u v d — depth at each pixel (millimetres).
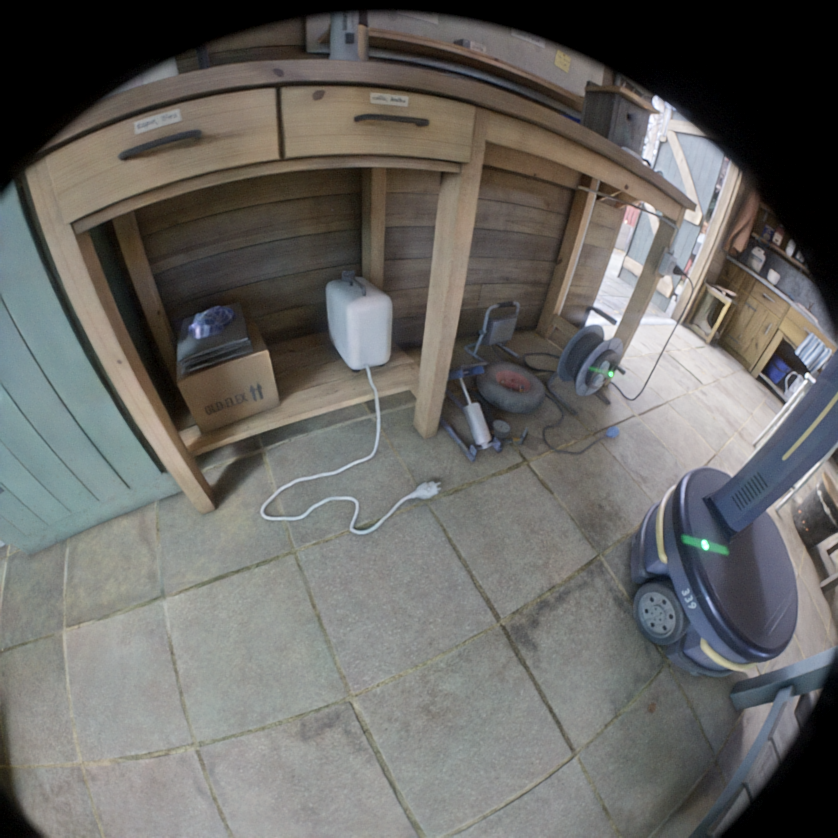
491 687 587
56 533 701
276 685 583
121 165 200
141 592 673
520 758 494
